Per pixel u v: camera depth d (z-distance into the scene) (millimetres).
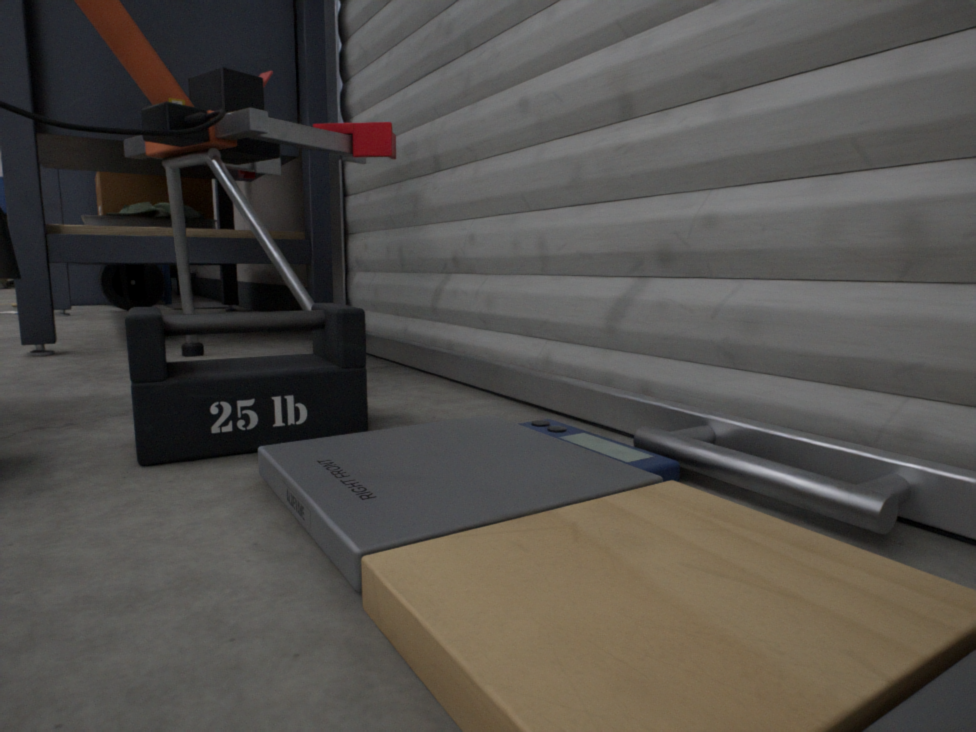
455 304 862
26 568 320
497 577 261
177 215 936
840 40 406
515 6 711
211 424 501
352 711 218
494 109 746
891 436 397
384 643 258
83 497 420
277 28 1260
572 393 636
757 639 217
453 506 338
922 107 367
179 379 487
